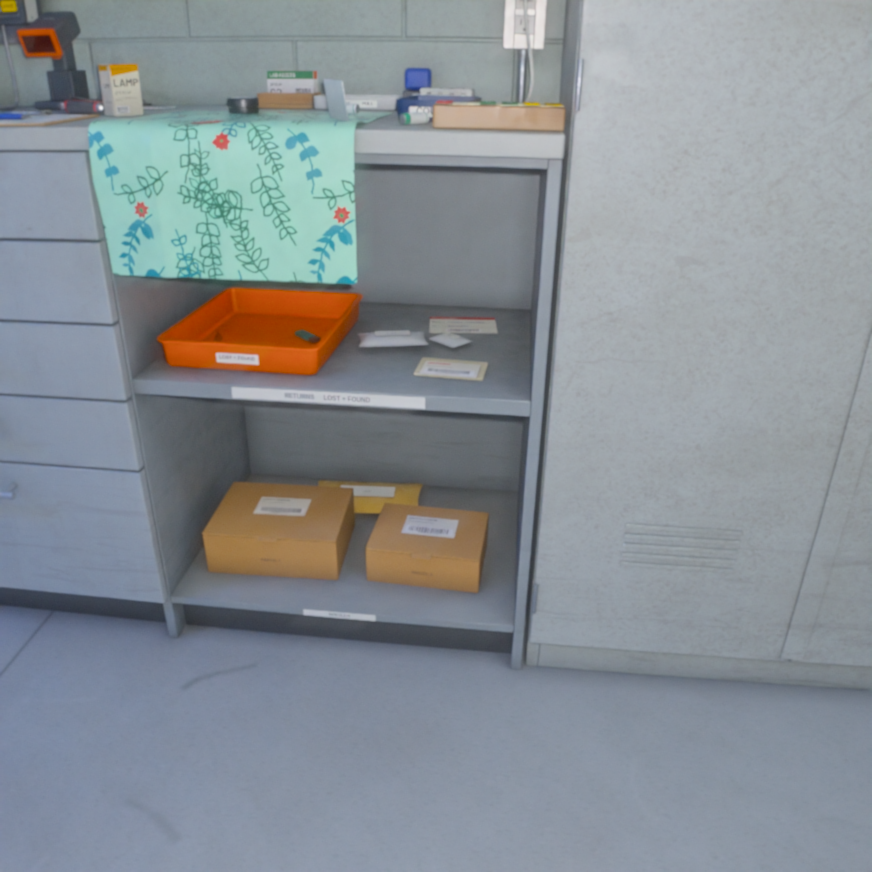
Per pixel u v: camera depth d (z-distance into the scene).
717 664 1.331
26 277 1.107
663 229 0.996
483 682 1.338
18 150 1.039
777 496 1.150
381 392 1.155
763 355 1.056
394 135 0.963
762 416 1.096
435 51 1.362
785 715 1.271
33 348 1.159
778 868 1.021
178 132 0.982
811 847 1.049
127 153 0.994
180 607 1.428
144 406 1.240
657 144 0.951
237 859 1.028
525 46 1.304
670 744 1.217
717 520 1.180
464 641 1.402
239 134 0.975
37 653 1.377
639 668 1.353
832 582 1.208
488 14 1.326
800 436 1.103
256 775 1.154
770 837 1.064
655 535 1.202
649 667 1.349
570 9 1.126
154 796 1.114
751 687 1.330
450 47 1.357
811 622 1.242
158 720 1.246
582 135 0.956
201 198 1.005
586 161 0.969
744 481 1.145
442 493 1.719
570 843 1.058
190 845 1.044
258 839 1.056
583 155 0.967
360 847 1.049
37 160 1.028
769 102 0.915
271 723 1.247
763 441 1.113
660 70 0.913
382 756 1.191
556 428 1.140
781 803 1.115
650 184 0.973
